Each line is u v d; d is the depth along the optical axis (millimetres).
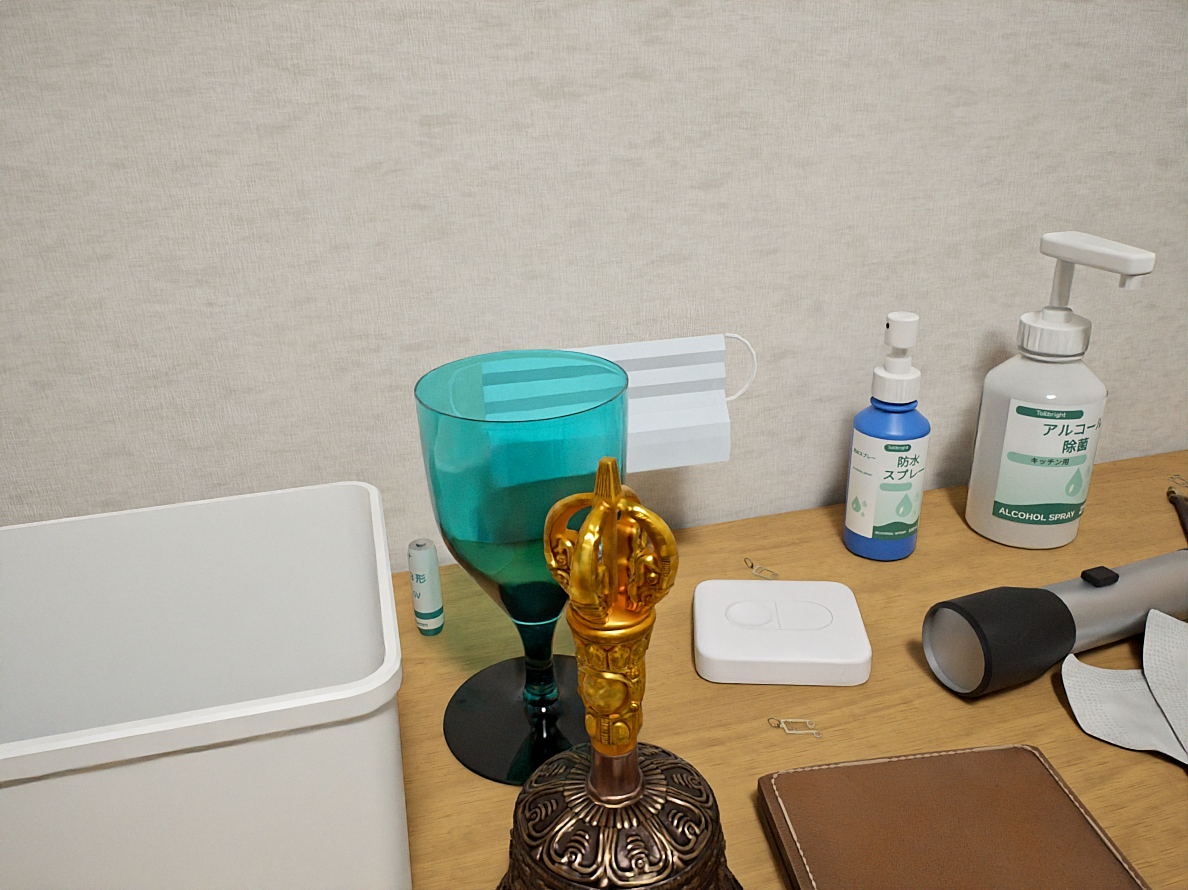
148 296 440
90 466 464
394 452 501
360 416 489
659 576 231
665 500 557
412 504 516
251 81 416
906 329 470
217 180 428
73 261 426
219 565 344
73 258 425
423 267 467
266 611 354
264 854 251
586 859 251
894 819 321
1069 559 508
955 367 572
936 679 418
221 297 448
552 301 491
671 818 260
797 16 466
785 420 556
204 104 415
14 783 222
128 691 351
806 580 498
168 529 334
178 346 452
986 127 515
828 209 510
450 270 471
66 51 394
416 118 439
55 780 225
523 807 272
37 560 326
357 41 421
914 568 505
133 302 439
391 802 259
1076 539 528
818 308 533
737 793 359
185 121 415
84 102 403
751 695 412
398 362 483
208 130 419
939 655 415
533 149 459
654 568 230
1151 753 371
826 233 516
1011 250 550
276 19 409
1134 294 585
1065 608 407
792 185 500
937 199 525
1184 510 547
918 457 488
